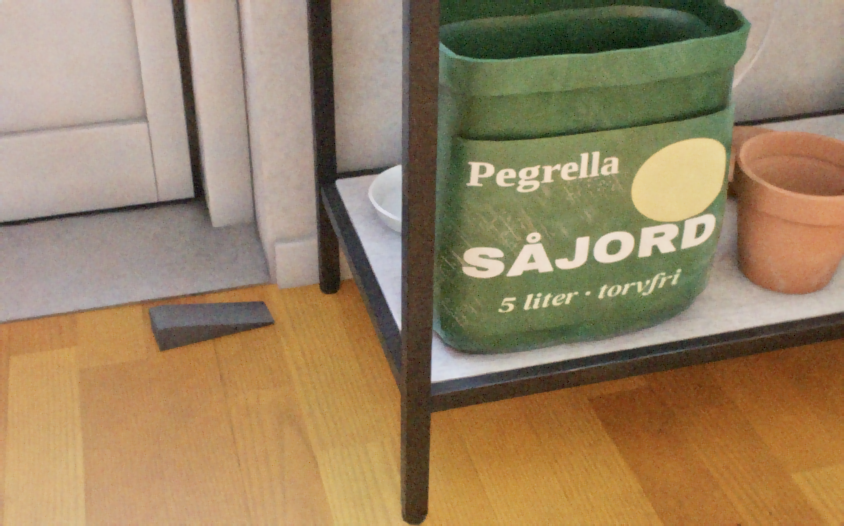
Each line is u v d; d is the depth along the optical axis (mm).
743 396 1073
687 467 993
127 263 1224
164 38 1201
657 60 777
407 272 789
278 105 1106
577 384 897
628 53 767
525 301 860
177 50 1213
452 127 794
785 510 951
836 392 1079
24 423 1032
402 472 912
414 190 751
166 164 1283
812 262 947
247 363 1108
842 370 1107
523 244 829
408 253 779
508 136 786
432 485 972
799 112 1289
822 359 1121
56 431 1024
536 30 889
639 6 901
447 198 813
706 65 795
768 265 963
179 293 1197
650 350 908
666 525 936
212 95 1184
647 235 855
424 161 741
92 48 1198
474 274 840
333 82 1071
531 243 830
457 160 795
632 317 905
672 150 822
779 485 976
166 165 1284
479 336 879
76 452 1001
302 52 1082
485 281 843
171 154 1278
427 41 693
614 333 910
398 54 1111
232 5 1136
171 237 1256
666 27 900
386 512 945
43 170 1246
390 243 1036
